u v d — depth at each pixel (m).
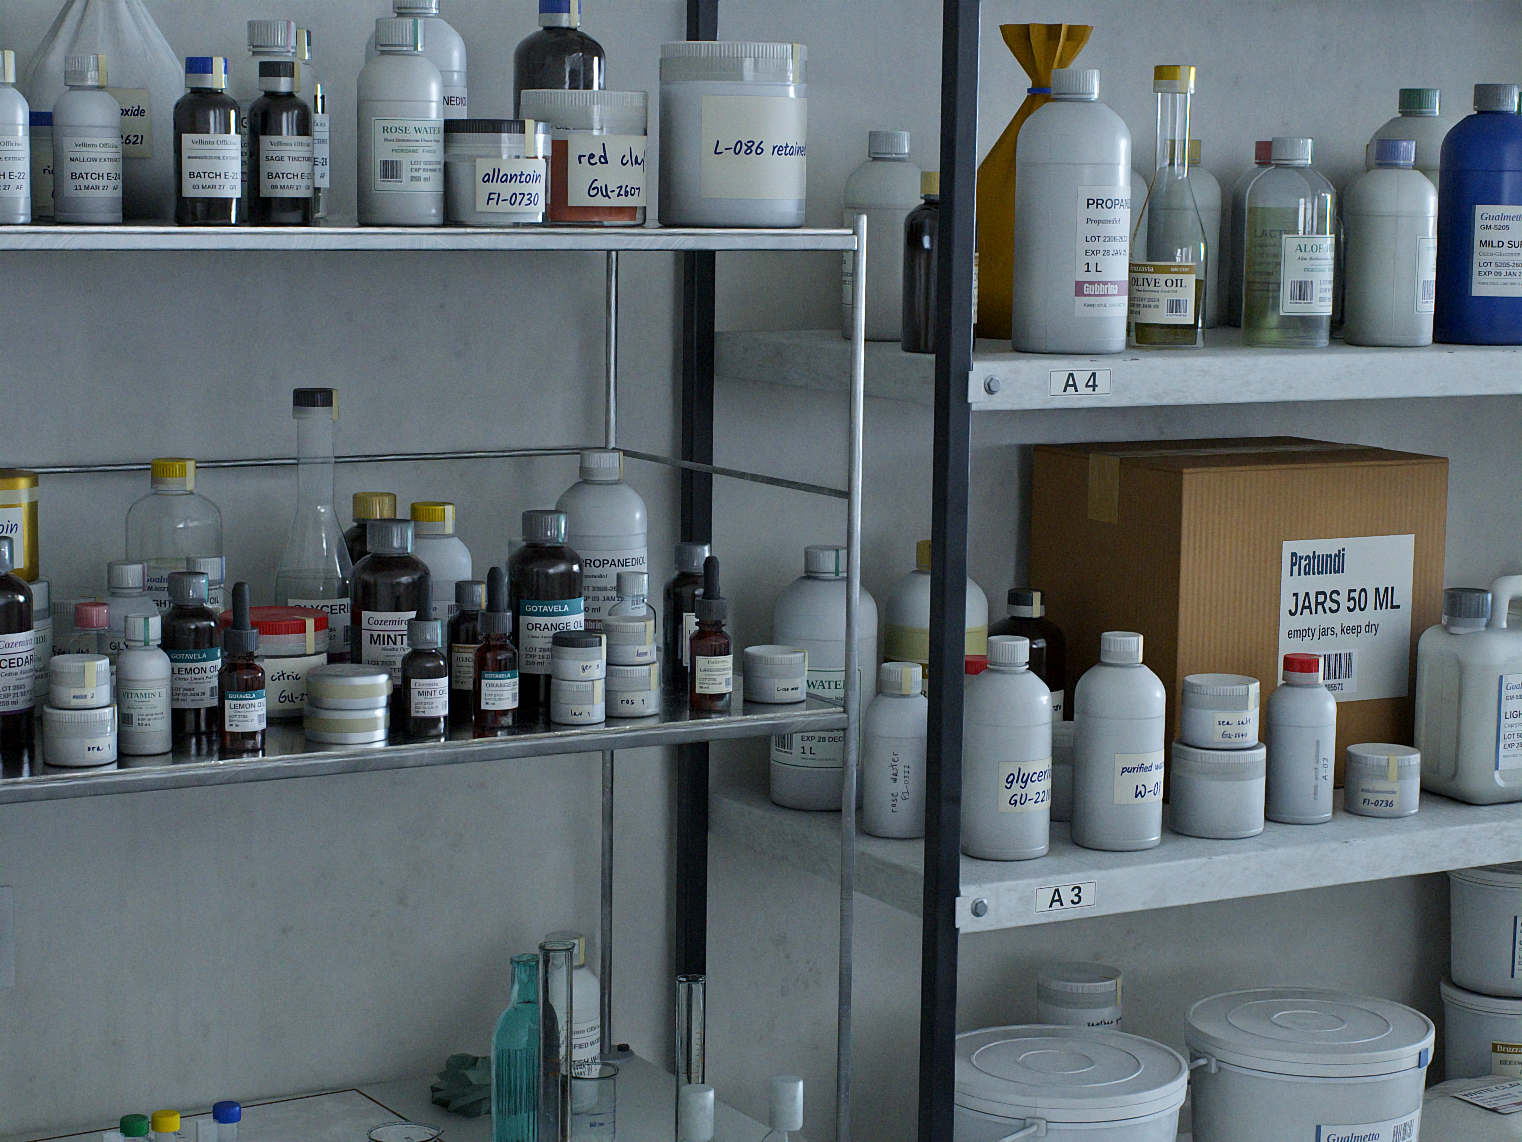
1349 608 2.799
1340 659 2.801
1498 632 2.745
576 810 2.743
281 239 2.068
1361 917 3.218
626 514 2.464
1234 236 2.931
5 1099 2.513
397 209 2.143
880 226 2.588
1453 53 3.139
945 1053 2.420
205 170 2.067
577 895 2.753
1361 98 3.087
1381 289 2.634
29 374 2.452
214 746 2.147
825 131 2.786
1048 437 2.948
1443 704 2.762
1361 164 3.097
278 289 2.546
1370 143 2.885
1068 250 2.450
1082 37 2.660
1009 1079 2.609
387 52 2.147
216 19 2.493
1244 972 3.148
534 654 2.325
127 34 2.268
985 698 2.491
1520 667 2.736
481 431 2.653
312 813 2.617
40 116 2.129
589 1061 2.586
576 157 2.236
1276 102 3.035
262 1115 2.543
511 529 2.678
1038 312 2.465
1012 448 2.928
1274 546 2.751
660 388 2.734
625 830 2.770
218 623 2.197
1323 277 2.596
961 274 2.341
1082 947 3.041
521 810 2.716
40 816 2.500
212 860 2.578
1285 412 3.087
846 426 2.834
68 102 2.049
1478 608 2.743
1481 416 3.217
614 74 2.675
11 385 2.446
